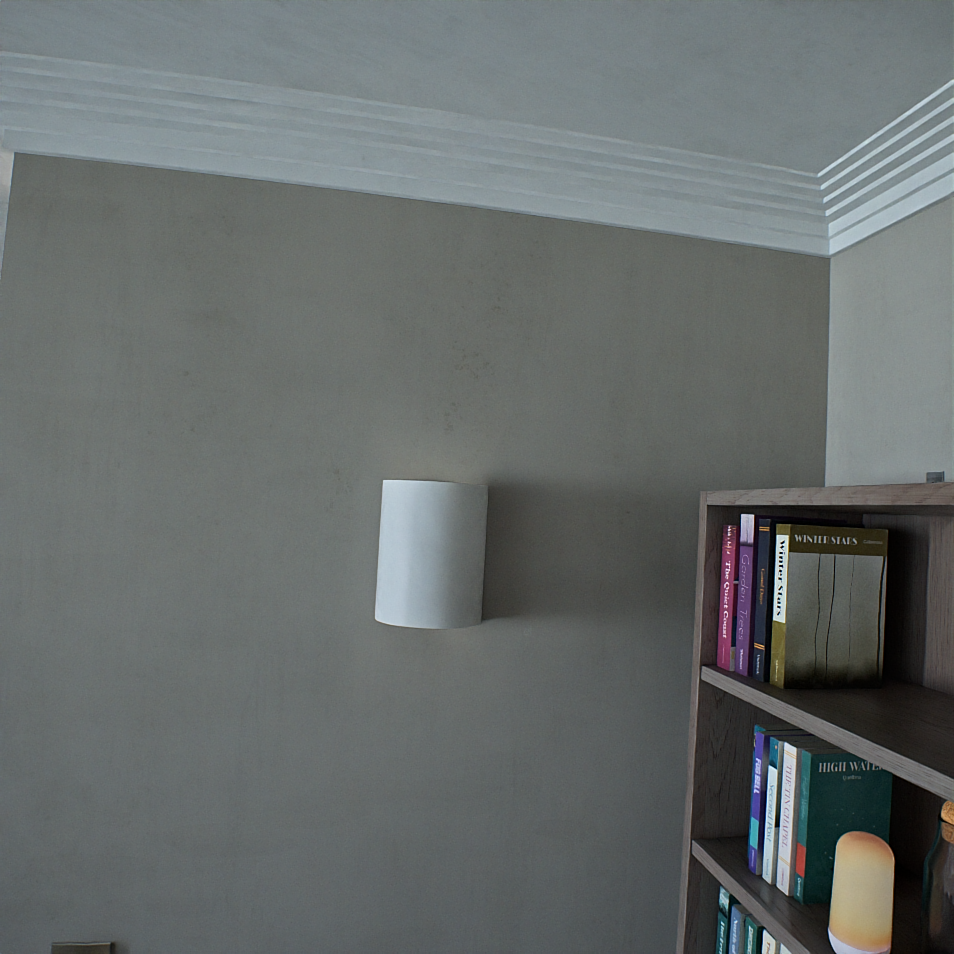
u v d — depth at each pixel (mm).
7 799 978
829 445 1228
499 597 1119
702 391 1195
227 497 1048
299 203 1081
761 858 932
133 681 1015
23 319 1003
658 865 1154
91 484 1013
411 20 815
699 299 1200
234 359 1056
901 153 996
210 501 1043
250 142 1048
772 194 1153
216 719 1035
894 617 1021
